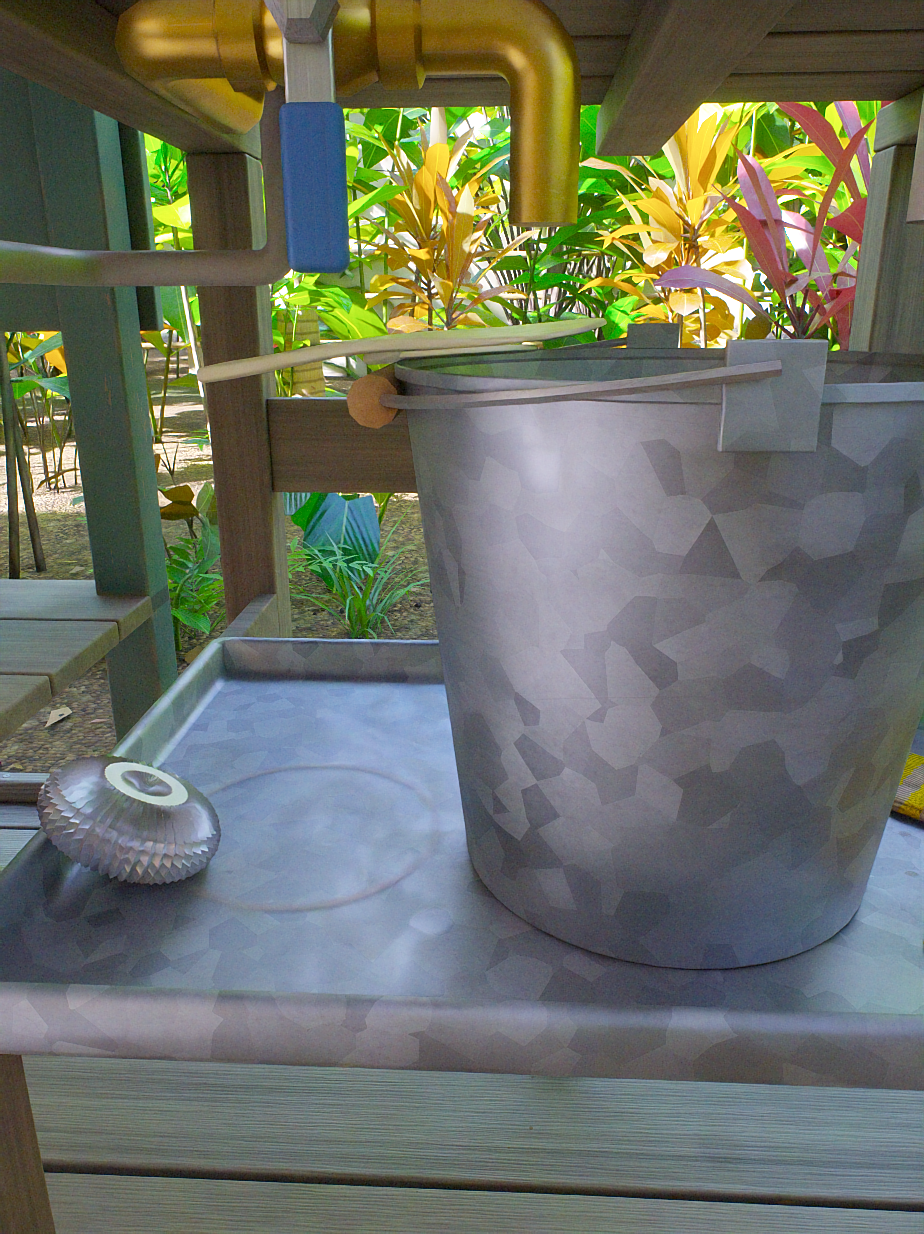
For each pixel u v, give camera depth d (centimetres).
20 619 86.5
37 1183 47.2
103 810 42.6
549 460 32.3
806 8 54.0
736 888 37.7
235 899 44.6
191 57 31.1
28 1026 35.0
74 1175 64.9
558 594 34.3
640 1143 67.2
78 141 79.8
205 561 230.3
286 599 97.5
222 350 86.2
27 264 58.9
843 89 74.4
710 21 44.1
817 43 61.3
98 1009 34.5
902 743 38.5
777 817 36.4
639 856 37.6
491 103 79.1
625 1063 34.0
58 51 48.9
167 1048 34.9
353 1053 34.5
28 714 69.9
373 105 79.7
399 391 38.9
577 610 34.1
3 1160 44.0
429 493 39.0
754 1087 72.0
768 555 31.5
